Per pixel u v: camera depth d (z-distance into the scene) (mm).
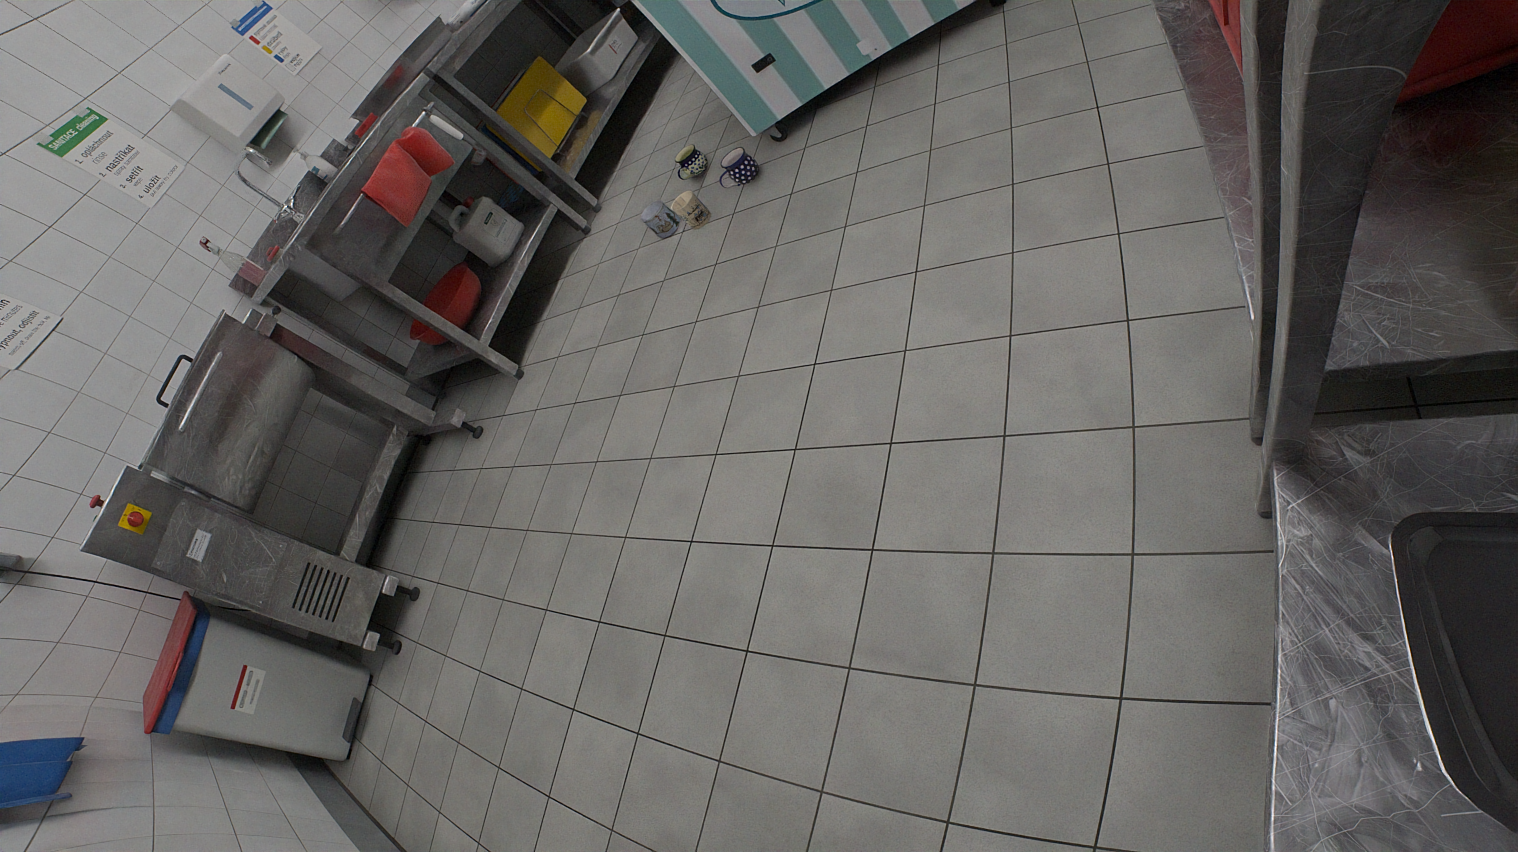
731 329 1538
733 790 966
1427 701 377
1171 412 831
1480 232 500
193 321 1757
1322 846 385
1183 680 667
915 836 770
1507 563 394
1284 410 471
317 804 1445
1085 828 650
